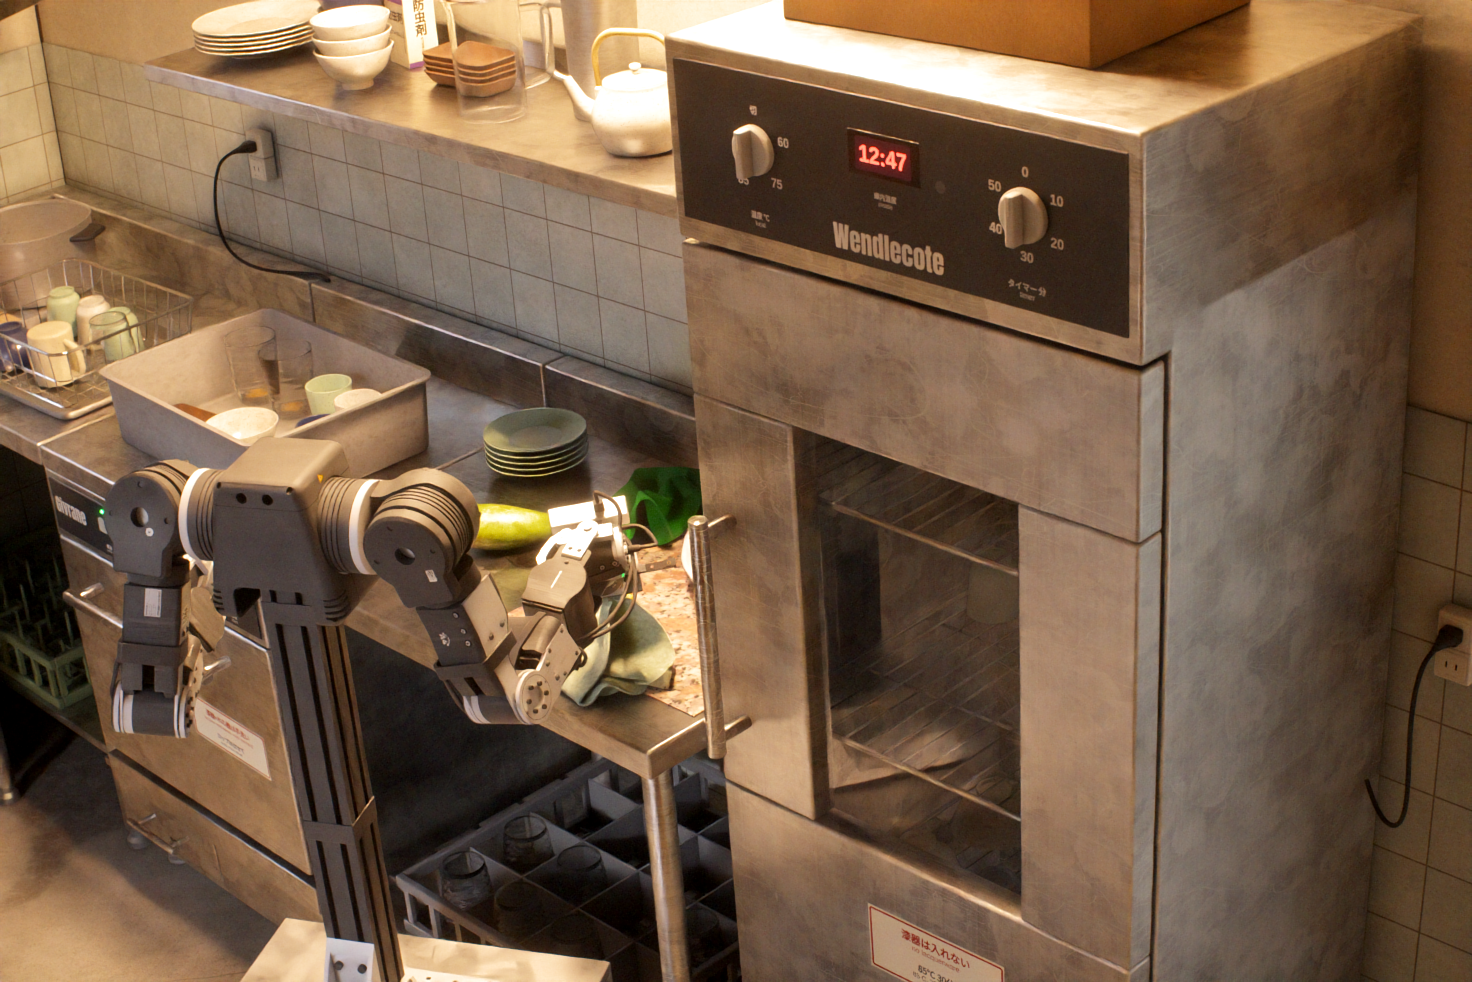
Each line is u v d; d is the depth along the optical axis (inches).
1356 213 89.65
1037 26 85.31
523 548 123.56
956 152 83.64
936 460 90.37
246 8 140.90
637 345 133.44
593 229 132.43
